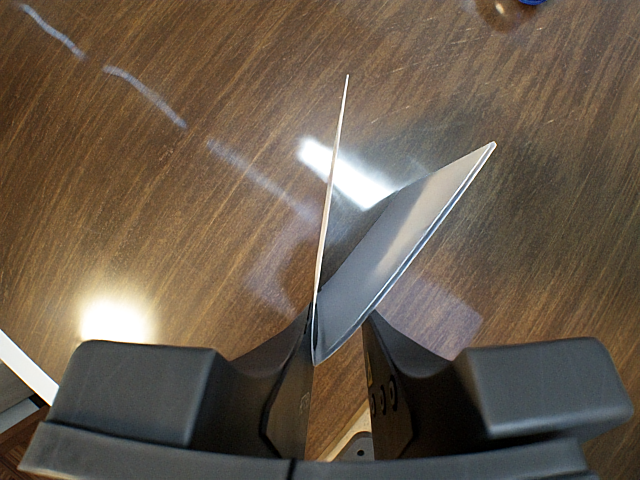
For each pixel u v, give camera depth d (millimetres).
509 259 269
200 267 269
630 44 267
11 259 269
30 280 269
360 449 245
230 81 268
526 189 269
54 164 269
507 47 268
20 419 930
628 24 267
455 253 269
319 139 268
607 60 268
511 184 269
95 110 268
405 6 268
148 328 270
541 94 268
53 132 268
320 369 270
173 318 270
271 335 270
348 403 270
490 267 269
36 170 269
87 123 268
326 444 270
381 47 268
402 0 267
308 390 120
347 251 269
